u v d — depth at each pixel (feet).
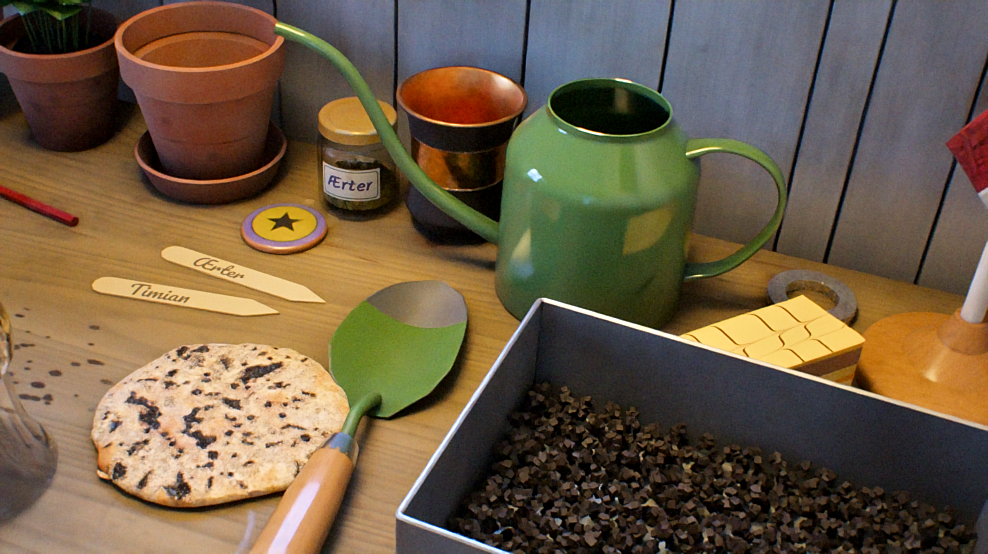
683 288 2.471
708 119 2.543
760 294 2.468
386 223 2.613
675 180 2.159
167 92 2.440
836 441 1.918
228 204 2.642
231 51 2.725
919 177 2.450
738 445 2.003
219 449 1.961
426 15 2.642
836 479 1.959
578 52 2.563
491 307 2.382
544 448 2.015
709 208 2.661
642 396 2.029
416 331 2.294
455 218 2.407
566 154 2.142
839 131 2.456
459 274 2.469
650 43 2.494
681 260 2.290
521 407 2.074
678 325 2.366
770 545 1.884
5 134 2.843
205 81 2.425
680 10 2.432
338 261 2.484
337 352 2.173
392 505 1.929
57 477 1.940
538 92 2.650
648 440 2.014
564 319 2.007
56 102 2.679
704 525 1.840
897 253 2.561
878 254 2.578
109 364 2.177
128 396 2.055
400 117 2.815
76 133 2.755
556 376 2.083
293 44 2.807
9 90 3.026
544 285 2.254
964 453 1.833
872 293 2.493
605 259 2.183
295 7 2.749
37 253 2.450
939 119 2.369
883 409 1.849
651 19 2.464
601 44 2.534
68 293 2.345
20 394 2.098
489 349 2.272
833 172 2.510
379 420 2.093
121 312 2.304
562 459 1.929
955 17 2.252
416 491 1.628
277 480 1.923
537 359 2.079
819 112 2.448
